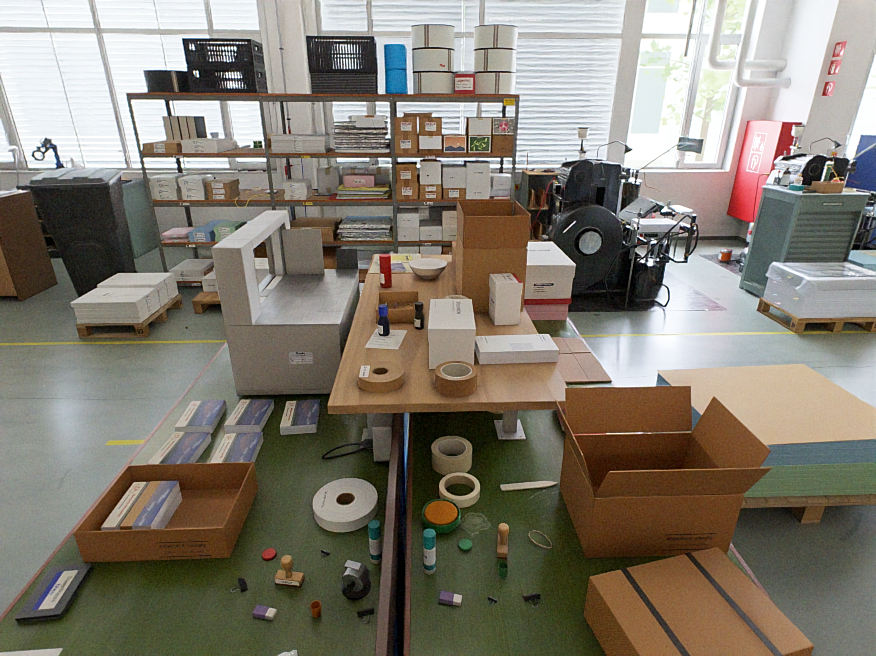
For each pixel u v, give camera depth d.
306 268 2.133
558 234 4.797
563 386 1.373
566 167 5.234
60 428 3.082
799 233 4.792
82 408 3.287
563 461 1.272
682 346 4.173
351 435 1.557
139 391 3.485
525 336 1.578
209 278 4.942
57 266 6.216
